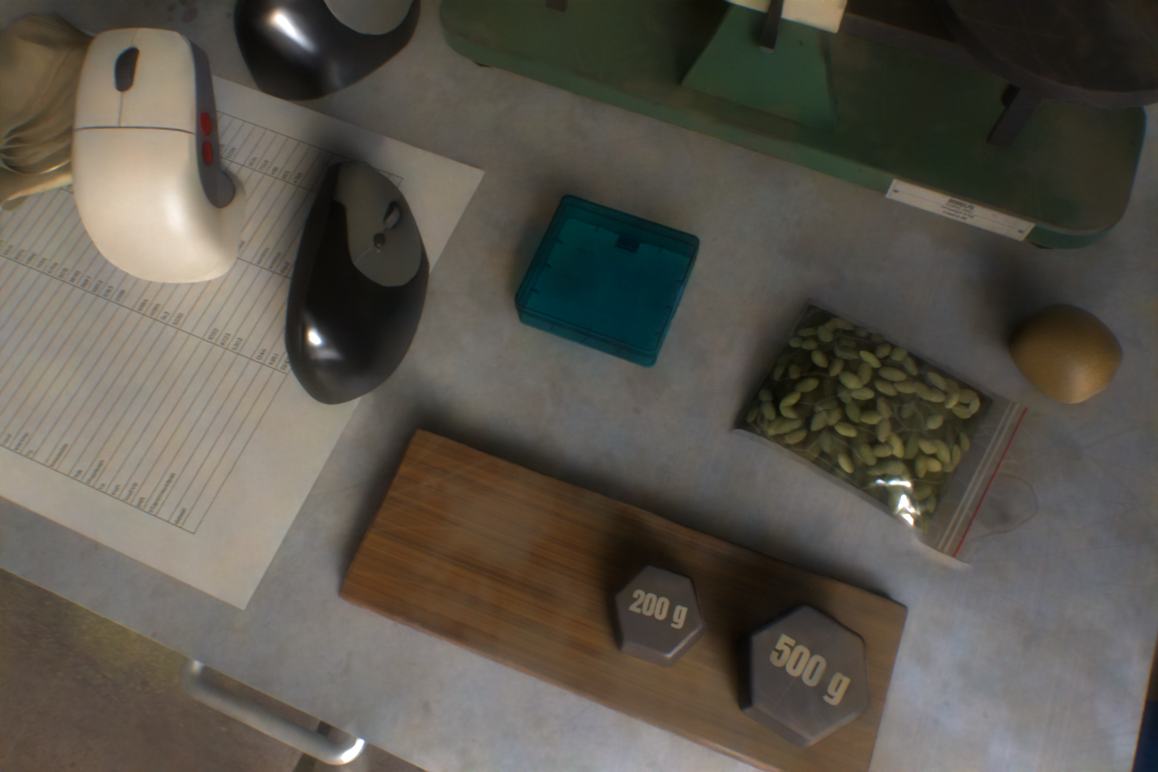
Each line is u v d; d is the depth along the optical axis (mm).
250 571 448
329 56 533
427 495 443
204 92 473
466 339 493
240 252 516
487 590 425
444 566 429
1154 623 427
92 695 1253
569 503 439
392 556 432
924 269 500
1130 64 381
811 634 387
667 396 477
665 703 404
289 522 457
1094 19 390
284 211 525
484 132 542
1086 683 419
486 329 494
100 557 455
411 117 548
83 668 1267
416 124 546
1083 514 447
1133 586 434
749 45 466
